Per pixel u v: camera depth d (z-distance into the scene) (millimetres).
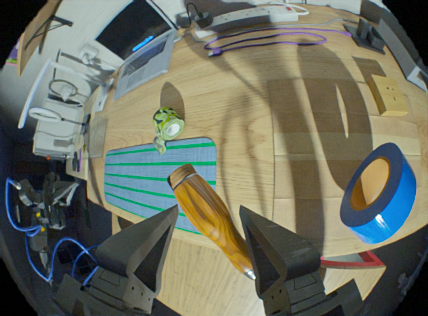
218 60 297
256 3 268
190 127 311
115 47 390
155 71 371
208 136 291
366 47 125
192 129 308
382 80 108
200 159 292
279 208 223
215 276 339
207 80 304
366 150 159
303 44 211
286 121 228
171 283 402
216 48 302
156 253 82
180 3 276
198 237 284
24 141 1233
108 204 451
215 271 341
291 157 222
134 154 385
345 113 180
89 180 560
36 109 271
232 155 268
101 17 219
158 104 363
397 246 316
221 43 299
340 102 183
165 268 415
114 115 476
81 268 1974
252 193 248
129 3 201
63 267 1688
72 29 183
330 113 193
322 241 186
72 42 254
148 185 351
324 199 192
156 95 372
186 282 377
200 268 360
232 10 317
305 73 215
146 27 333
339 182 182
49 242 1877
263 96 250
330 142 193
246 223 101
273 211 227
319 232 188
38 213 149
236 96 273
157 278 70
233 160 267
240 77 272
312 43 200
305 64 214
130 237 62
